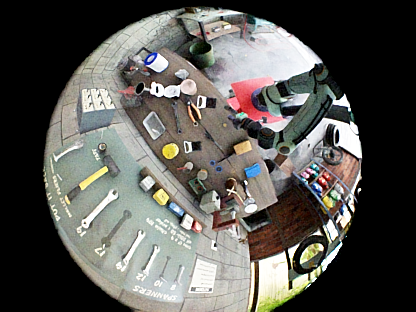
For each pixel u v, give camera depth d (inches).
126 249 8.46
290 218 40.13
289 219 40.23
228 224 21.44
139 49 15.43
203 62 30.57
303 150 43.51
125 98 20.30
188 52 31.27
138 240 10.57
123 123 21.30
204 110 19.80
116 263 5.14
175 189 27.86
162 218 18.36
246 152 22.14
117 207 11.69
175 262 13.26
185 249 17.36
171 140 24.33
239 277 21.53
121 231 9.88
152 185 20.42
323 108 2.00
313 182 32.27
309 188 31.99
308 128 4.07
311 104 2.83
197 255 19.09
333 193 15.00
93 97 7.84
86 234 3.99
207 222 30.79
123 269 5.21
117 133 17.81
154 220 16.55
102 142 13.33
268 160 51.24
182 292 7.68
